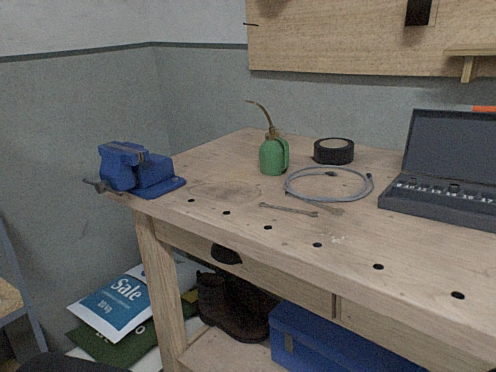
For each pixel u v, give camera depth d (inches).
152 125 72.68
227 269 39.28
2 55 53.25
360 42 44.94
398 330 28.65
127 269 75.72
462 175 36.90
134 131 70.06
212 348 55.41
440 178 39.89
